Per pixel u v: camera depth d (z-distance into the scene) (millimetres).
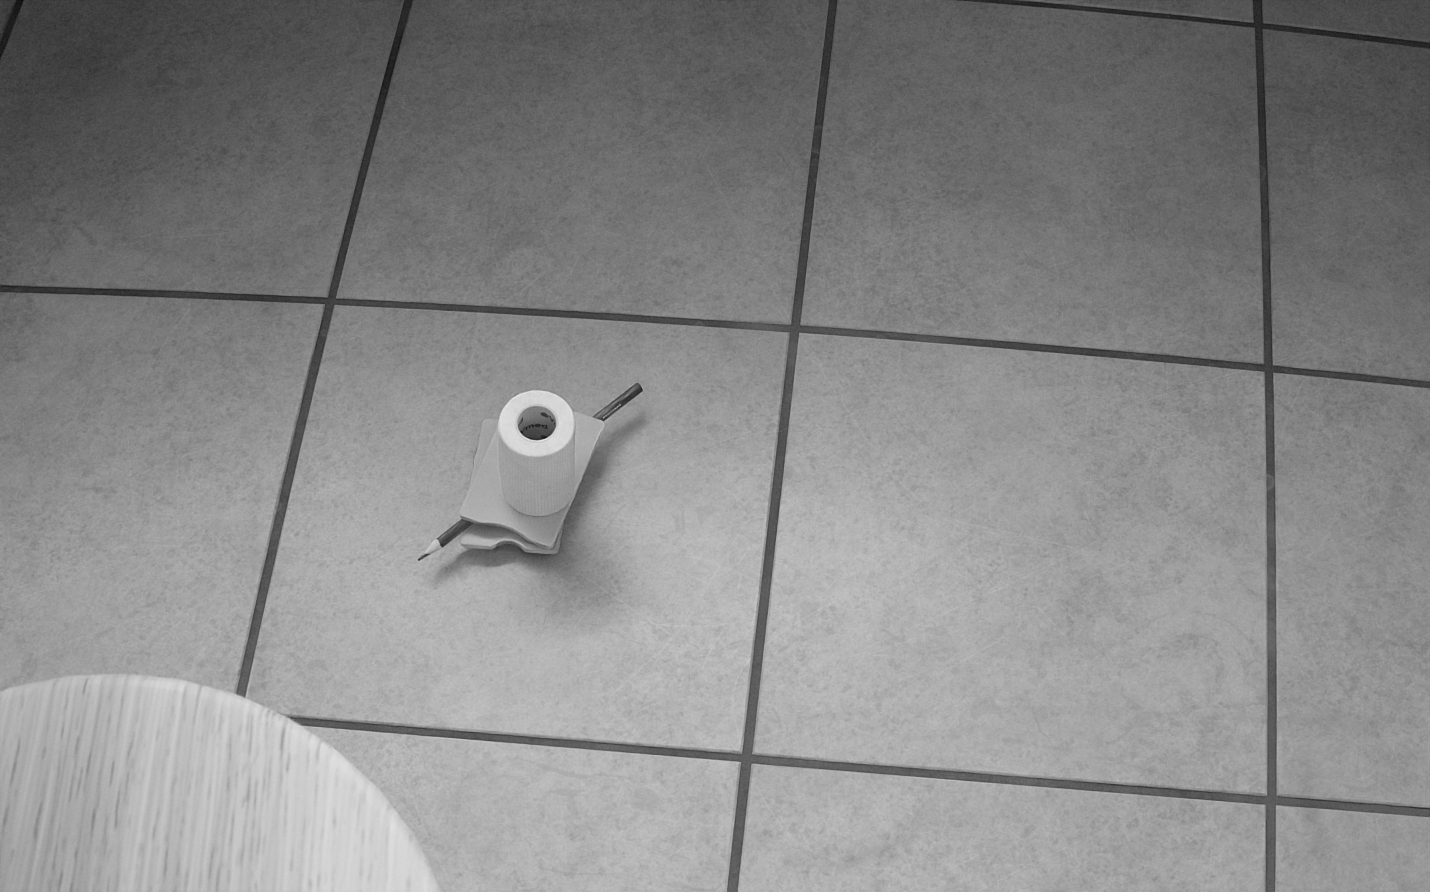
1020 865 1350
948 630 1417
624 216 1554
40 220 1557
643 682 1400
